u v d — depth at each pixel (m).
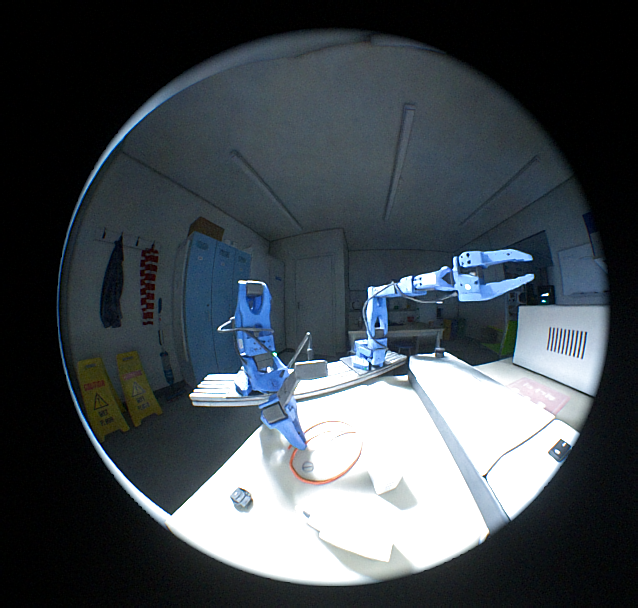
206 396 0.181
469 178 0.715
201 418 0.590
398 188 1.258
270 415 0.134
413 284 0.213
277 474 0.089
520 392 0.102
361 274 3.161
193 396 0.165
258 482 0.070
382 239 2.798
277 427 0.131
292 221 1.990
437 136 0.438
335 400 0.274
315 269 2.499
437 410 0.153
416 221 1.922
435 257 3.016
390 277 3.319
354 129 0.573
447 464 0.072
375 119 0.452
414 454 0.109
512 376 0.162
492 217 1.104
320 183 1.271
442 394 0.151
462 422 0.089
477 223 1.421
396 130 0.516
